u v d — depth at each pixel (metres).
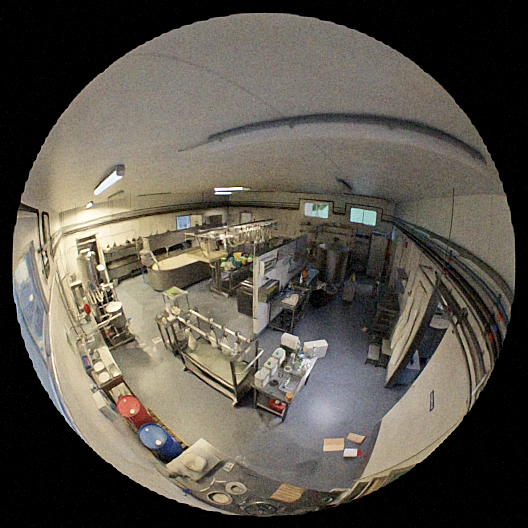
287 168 2.145
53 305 1.106
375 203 7.390
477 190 0.652
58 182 0.782
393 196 3.732
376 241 7.183
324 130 0.606
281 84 0.396
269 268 3.951
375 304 5.179
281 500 0.550
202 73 0.306
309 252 9.900
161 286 5.717
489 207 0.548
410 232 3.762
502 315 0.292
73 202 2.572
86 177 1.116
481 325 0.586
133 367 2.826
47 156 0.259
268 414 2.335
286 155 1.454
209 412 2.285
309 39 0.155
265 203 10.437
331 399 2.536
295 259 5.068
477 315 0.690
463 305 0.981
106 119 0.372
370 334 4.108
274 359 2.350
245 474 0.914
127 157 1.001
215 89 0.414
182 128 0.732
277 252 4.153
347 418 2.108
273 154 1.442
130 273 6.869
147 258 5.304
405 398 1.407
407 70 0.124
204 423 2.069
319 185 4.169
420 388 1.181
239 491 0.669
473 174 0.471
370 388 2.604
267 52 0.230
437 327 2.465
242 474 0.911
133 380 2.526
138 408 1.527
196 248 8.355
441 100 0.146
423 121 0.351
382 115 0.457
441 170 0.771
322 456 1.518
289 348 2.601
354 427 1.909
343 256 5.613
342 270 5.799
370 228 7.859
